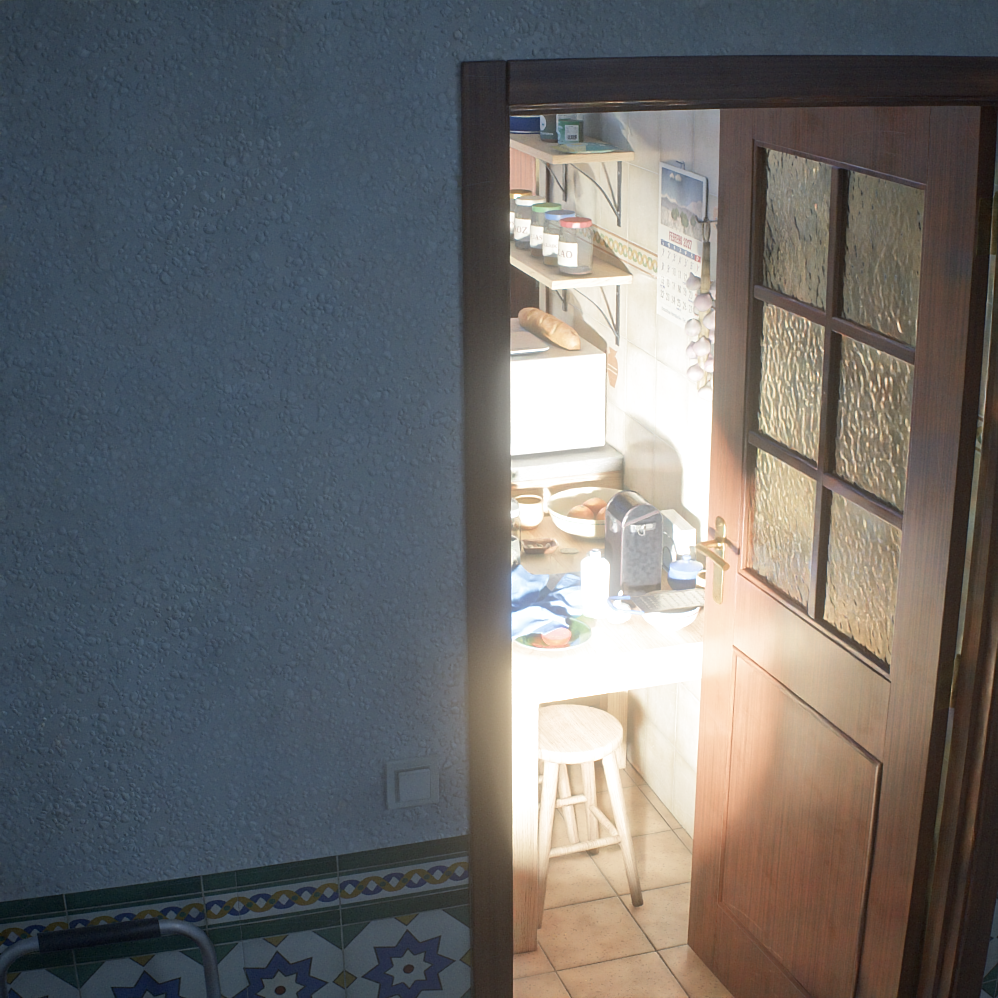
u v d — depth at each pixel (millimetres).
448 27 2041
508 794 2410
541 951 3800
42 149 1936
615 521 3790
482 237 2130
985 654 2659
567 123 4204
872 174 2726
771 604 3243
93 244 1992
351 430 2173
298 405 2140
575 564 4078
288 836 2336
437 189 2105
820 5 2181
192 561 2162
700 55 2147
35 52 1896
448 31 2042
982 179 2461
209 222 2028
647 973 3711
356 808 2355
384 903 2421
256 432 2134
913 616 2780
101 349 2037
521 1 2058
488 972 2504
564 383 4403
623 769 4631
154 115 1965
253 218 2044
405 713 2330
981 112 2424
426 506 2239
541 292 4935
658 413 4197
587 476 4443
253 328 2089
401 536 2242
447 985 2505
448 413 2207
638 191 4160
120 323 2034
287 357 2115
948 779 2806
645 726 4519
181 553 2154
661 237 4033
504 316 2174
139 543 2132
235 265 2056
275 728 2276
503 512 2263
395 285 2128
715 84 2159
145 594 2156
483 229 2127
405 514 2234
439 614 2297
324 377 2138
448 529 2260
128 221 1997
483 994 2516
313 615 2239
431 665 2318
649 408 4252
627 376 4375
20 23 1879
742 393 3246
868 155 2723
